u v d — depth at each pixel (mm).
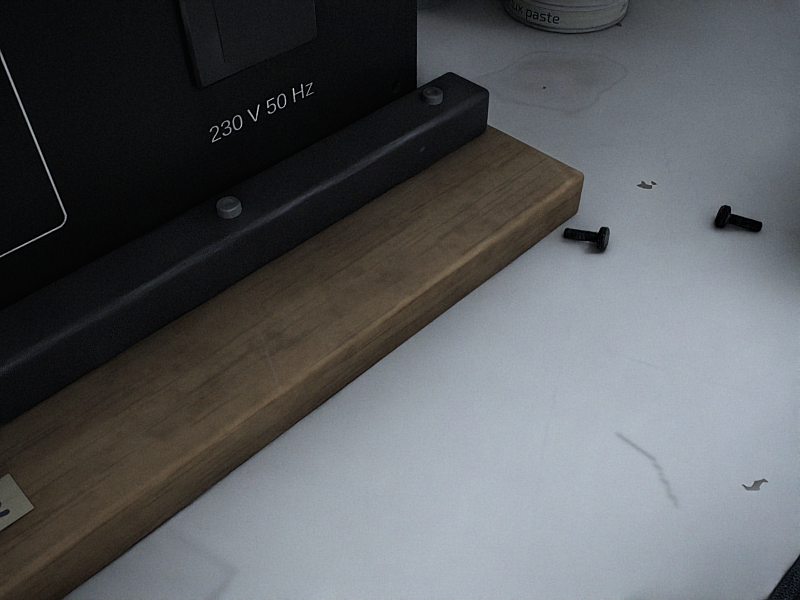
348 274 235
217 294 230
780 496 202
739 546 192
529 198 260
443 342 240
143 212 222
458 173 270
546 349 238
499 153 278
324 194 239
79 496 183
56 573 177
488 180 267
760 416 220
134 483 186
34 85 181
